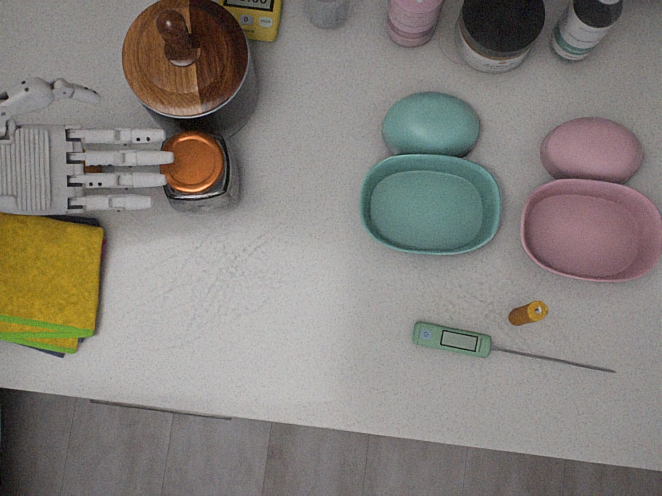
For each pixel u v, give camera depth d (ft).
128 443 5.877
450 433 3.081
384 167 3.121
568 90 3.271
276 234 3.178
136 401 3.085
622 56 3.293
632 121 3.256
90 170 3.107
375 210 3.182
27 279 3.069
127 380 3.095
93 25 3.286
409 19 3.027
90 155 2.707
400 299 3.149
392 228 3.173
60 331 3.055
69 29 3.283
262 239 3.175
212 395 3.091
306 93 3.257
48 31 3.281
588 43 3.075
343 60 3.278
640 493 5.869
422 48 3.288
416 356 3.119
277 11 3.248
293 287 3.150
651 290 3.164
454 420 3.088
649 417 3.098
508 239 3.185
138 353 3.109
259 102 3.250
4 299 3.057
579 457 3.075
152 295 3.140
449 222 3.179
